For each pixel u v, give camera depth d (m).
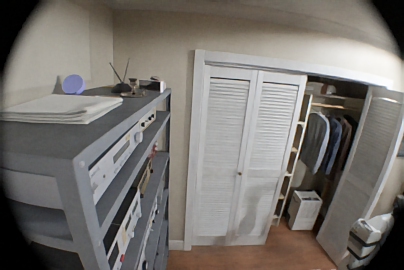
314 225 2.477
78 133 0.356
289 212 2.484
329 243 1.988
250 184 1.849
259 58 1.415
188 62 1.414
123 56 1.372
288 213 2.508
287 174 2.196
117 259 0.562
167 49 1.376
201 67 1.415
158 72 1.425
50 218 0.348
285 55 1.432
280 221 2.547
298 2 1.069
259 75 1.517
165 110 1.521
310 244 2.154
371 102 1.600
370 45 1.425
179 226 1.911
